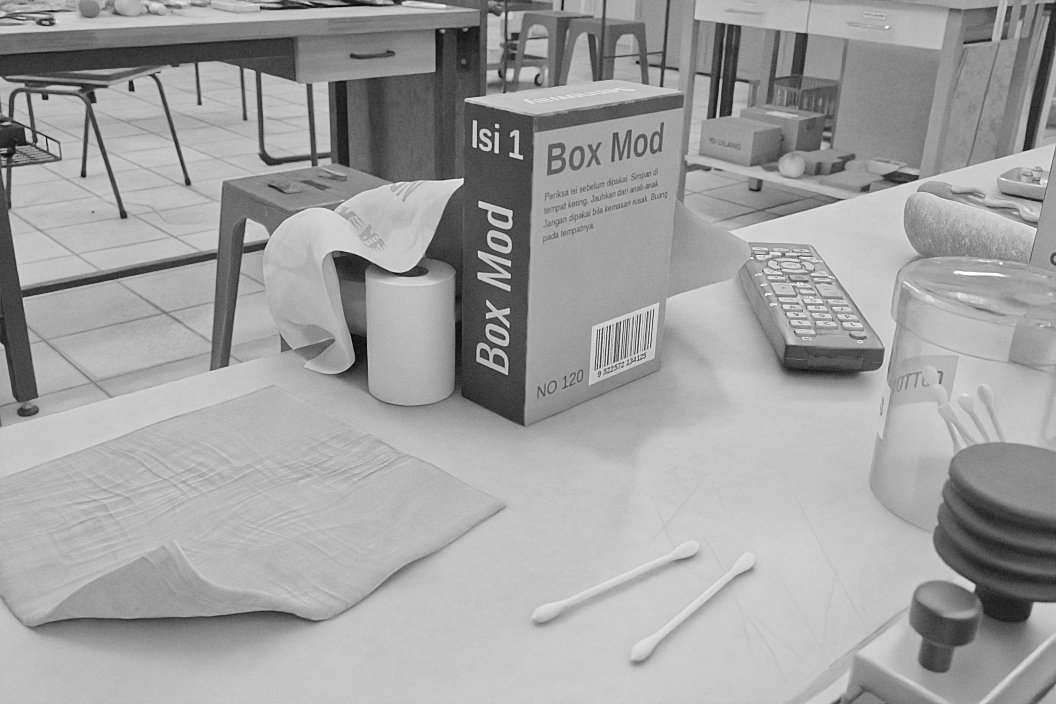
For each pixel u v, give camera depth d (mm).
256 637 324
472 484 413
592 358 478
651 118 457
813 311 542
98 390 2260
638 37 5394
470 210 447
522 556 368
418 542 368
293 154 4375
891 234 756
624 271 476
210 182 3909
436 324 464
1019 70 3207
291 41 2280
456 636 327
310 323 520
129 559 357
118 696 298
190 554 360
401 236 487
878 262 694
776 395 498
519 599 346
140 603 318
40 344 2476
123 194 3716
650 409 480
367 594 344
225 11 2315
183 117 5016
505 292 444
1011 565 258
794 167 3375
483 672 312
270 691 302
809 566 368
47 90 3308
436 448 439
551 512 396
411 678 309
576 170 432
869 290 642
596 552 372
